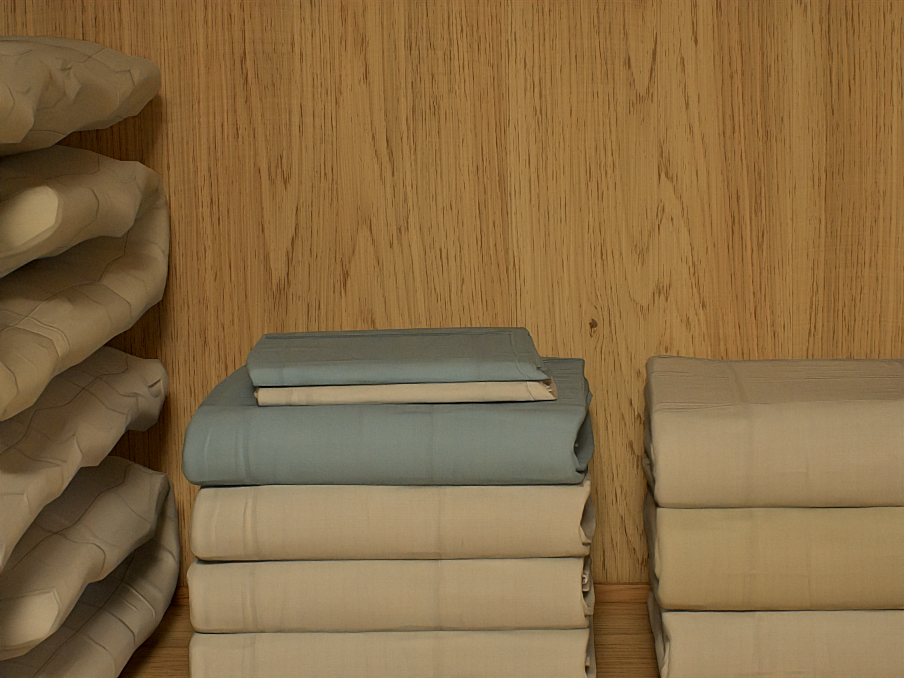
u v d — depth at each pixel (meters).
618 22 1.822
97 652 1.554
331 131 1.844
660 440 1.542
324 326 1.866
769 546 1.539
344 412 1.564
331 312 1.864
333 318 1.865
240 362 1.873
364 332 1.756
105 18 1.840
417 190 1.848
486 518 1.558
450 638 1.579
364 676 1.576
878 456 1.525
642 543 1.879
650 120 1.832
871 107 1.822
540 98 1.833
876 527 1.535
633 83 1.828
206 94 1.845
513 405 1.581
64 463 1.422
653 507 1.655
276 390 1.586
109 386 1.638
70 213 1.387
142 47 1.842
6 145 1.464
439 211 1.849
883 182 1.830
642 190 1.840
